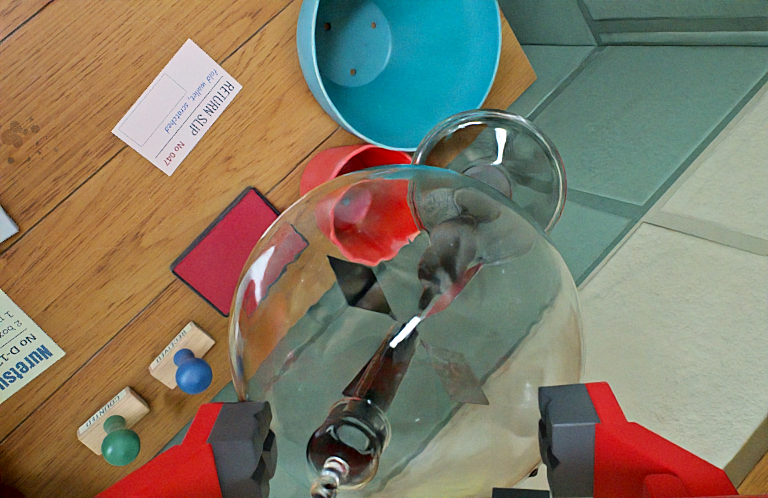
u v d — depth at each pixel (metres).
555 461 0.140
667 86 0.650
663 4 0.658
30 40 0.553
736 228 0.485
